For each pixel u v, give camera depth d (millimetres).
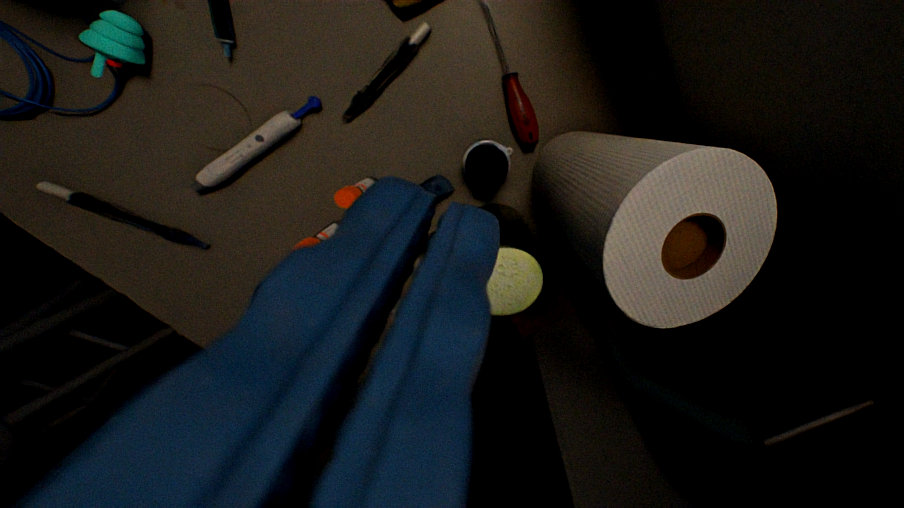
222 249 320
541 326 983
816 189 226
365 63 291
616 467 697
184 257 315
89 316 1097
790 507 524
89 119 262
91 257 297
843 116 182
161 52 258
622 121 367
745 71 226
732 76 238
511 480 1934
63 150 266
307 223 329
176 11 251
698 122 305
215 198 303
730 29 218
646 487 641
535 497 2051
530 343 1583
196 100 273
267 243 327
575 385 924
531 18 308
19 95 248
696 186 159
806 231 256
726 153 156
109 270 304
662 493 620
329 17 274
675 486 620
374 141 316
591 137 273
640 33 283
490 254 66
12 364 993
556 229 397
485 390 1627
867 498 414
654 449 690
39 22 237
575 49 327
